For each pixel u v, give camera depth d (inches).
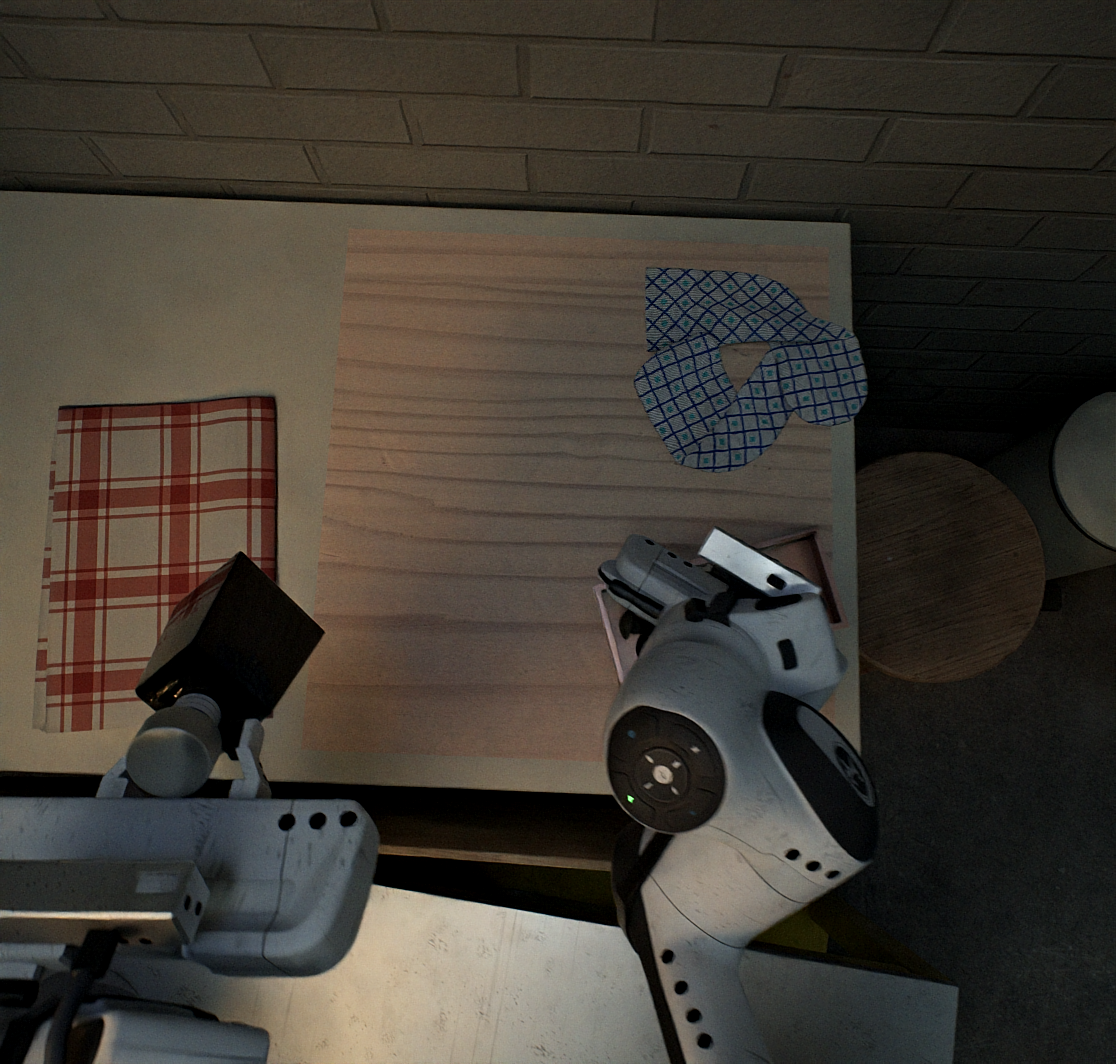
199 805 17.18
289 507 35.01
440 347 36.22
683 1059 18.79
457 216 37.32
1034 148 32.80
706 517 35.01
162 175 36.77
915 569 45.87
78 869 14.51
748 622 23.28
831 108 31.04
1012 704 62.49
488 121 32.48
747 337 35.83
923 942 59.60
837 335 35.50
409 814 34.15
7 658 33.88
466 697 33.69
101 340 36.23
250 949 15.29
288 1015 36.91
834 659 23.48
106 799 17.33
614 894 22.25
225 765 33.21
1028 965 59.38
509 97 31.13
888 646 45.14
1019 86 29.59
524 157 34.57
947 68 28.89
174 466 35.05
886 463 46.88
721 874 20.51
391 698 33.66
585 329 36.40
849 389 35.91
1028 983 59.17
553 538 34.82
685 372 35.52
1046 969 59.34
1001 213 37.15
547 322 36.45
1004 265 41.45
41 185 37.88
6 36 29.11
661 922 21.05
